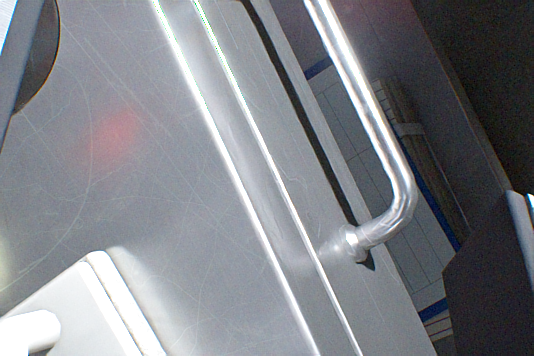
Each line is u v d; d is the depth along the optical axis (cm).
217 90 57.4
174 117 56.1
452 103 112.9
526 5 135.2
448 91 113.0
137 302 57.0
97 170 57.6
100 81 57.4
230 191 55.2
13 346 52.6
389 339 61.4
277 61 65.8
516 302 10.6
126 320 55.7
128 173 57.0
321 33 62.4
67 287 55.8
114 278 56.4
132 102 56.8
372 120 61.5
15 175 59.2
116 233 57.3
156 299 56.7
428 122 113.7
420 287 108.0
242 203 55.0
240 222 55.0
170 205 56.3
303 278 56.0
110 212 57.4
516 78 135.8
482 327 10.9
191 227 55.9
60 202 58.3
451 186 113.2
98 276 56.1
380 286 63.6
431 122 113.6
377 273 64.1
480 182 112.2
